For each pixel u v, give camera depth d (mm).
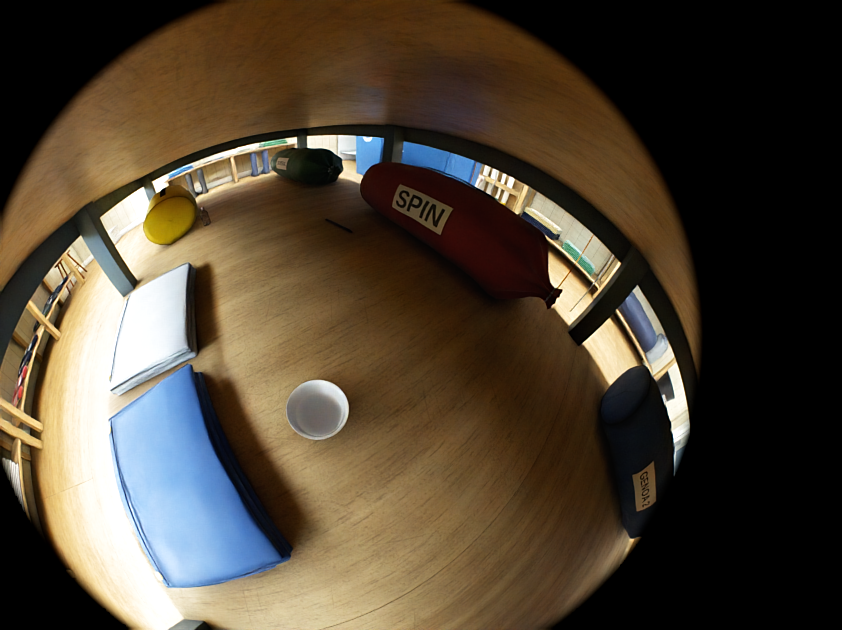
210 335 397
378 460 271
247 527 172
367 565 170
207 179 1956
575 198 236
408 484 247
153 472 185
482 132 208
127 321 364
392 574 157
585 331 348
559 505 156
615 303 216
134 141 78
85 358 526
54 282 676
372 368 361
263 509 214
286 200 861
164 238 635
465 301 465
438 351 381
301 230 650
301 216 726
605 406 227
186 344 337
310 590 139
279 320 420
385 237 627
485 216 352
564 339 402
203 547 136
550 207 1140
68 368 470
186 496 180
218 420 293
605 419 199
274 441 285
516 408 303
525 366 356
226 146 941
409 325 416
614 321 769
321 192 926
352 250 572
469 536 179
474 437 281
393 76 73
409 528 205
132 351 313
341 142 2475
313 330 406
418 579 144
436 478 249
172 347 325
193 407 264
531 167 310
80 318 699
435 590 123
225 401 317
